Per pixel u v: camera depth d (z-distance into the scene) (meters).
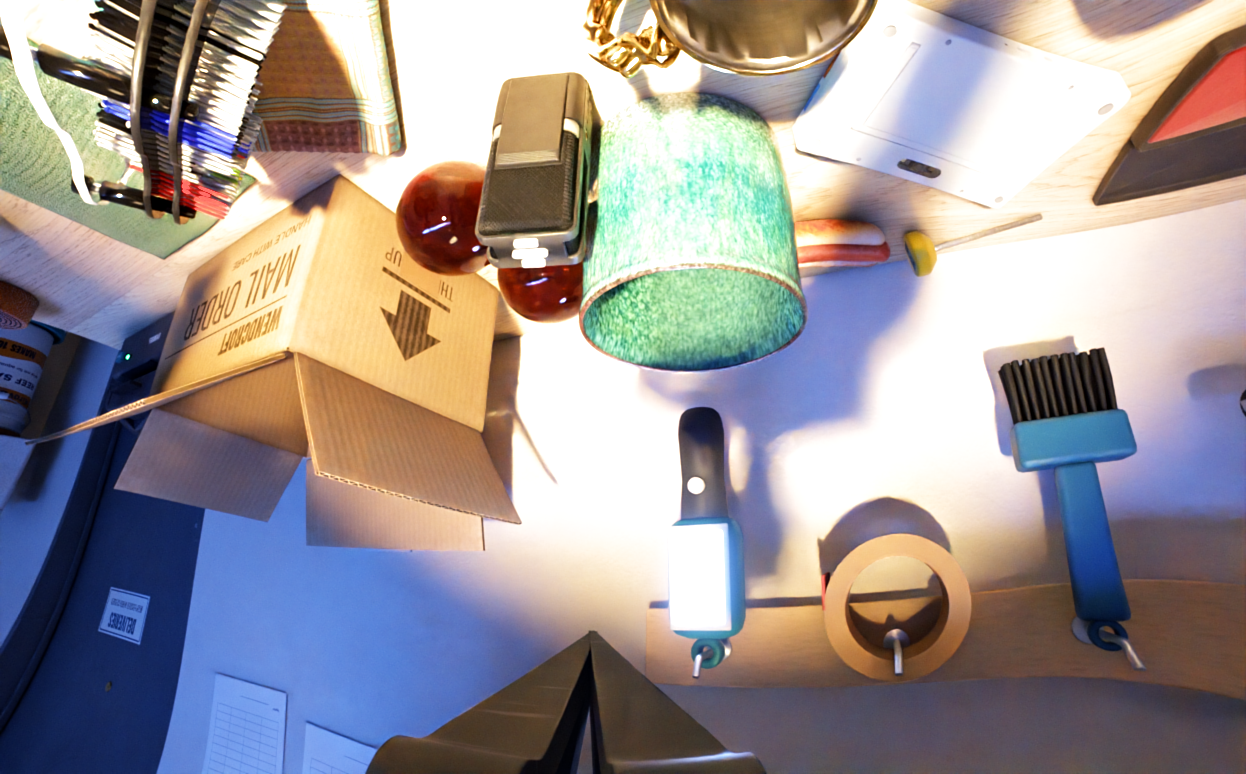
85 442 1.426
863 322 0.526
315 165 0.415
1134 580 0.338
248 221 0.477
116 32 0.215
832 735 0.415
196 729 0.768
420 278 0.497
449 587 0.636
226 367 0.413
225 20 0.219
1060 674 0.340
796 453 0.516
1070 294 0.437
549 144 0.306
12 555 1.409
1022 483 0.413
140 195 0.260
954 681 0.387
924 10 0.265
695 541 0.445
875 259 0.462
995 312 0.468
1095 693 0.340
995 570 0.402
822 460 0.502
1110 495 0.375
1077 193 0.397
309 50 0.298
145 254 0.516
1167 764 0.317
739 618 0.424
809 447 0.512
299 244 0.414
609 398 0.626
